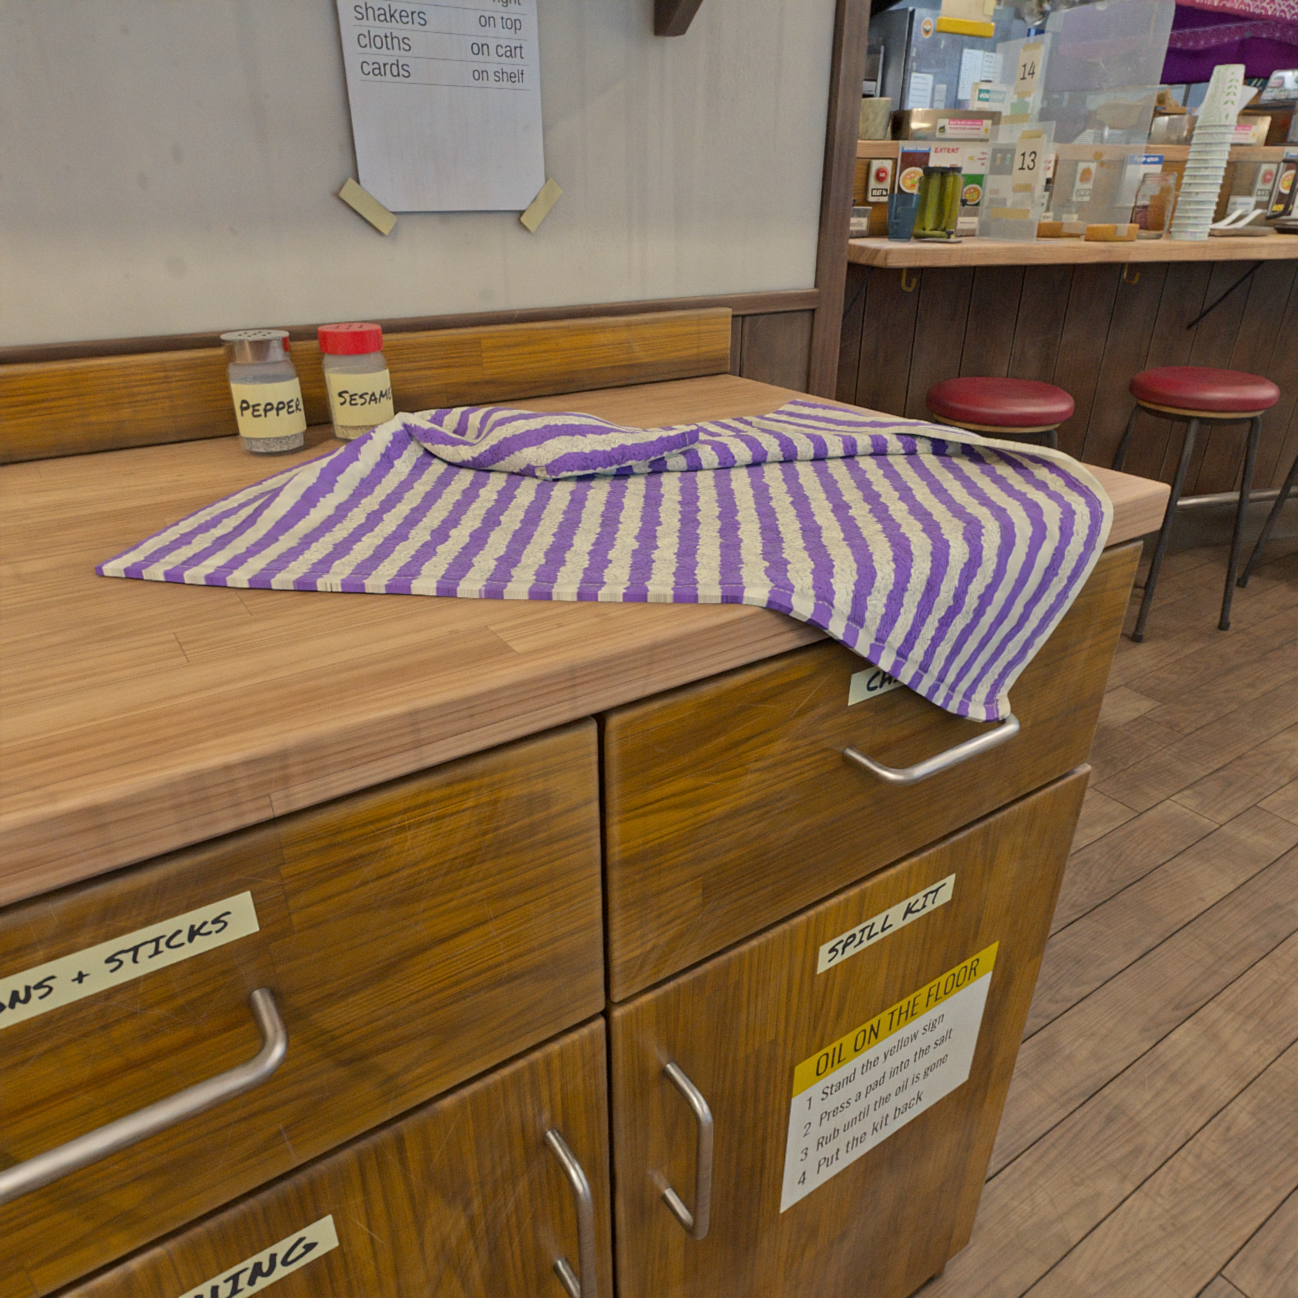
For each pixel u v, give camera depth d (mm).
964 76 6660
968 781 579
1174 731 1942
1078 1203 1044
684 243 844
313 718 322
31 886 282
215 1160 364
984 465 597
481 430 587
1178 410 2133
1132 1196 1051
